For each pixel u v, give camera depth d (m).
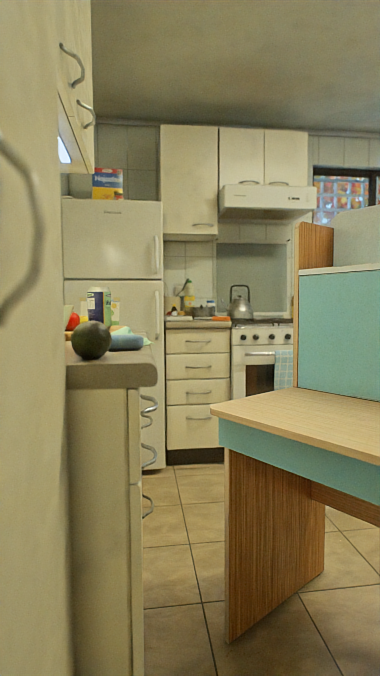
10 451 0.343
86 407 0.616
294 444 0.912
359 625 1.227
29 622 0.392
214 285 2.943
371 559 1.546
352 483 0.807
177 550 1.610
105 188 2.521
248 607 1.202
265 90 2.420
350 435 0.824
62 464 0.567
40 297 0.455
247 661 1.105
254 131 2.584
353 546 1.632
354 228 1.347
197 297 2.932
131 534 0.641
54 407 0.520
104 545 0.635
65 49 0.811
